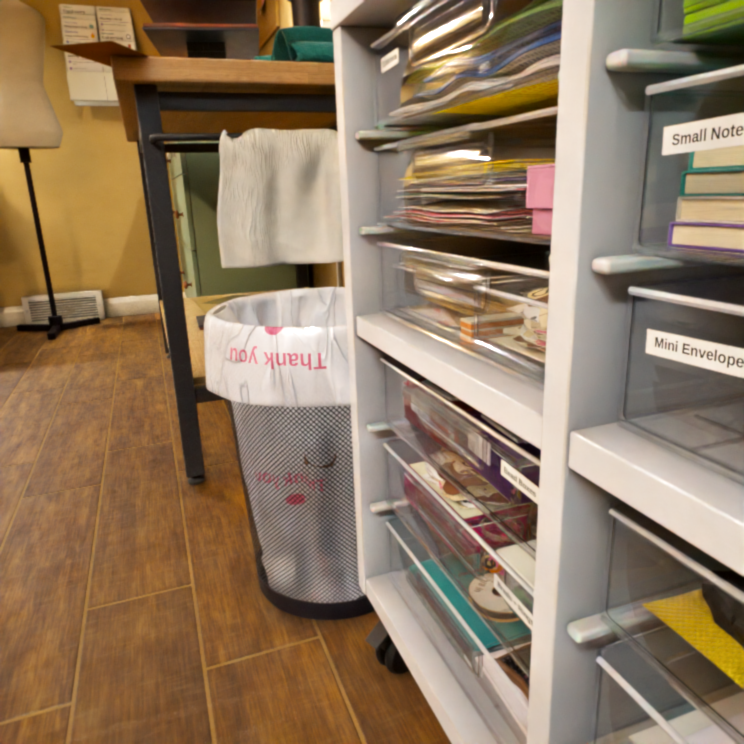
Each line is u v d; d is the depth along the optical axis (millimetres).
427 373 495
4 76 2419
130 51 967
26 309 2893
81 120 2830
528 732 410
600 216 300
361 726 673
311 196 1120
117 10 2765
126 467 1345
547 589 365
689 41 292
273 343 696
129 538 1063
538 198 394
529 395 385
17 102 2446
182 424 1207
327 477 763
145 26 1330
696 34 271
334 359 694
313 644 798
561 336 321
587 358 320
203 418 1624
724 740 365
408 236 650
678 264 309
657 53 273
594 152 290
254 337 703
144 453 1415
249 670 758
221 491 1220
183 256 2798
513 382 412
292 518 817
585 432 325
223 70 1043
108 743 664
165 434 1524
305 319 981
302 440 761
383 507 712
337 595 839
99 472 1325
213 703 711
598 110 285
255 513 878
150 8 1381
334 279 2183
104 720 693
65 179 2868
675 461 288
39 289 2948
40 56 2482
